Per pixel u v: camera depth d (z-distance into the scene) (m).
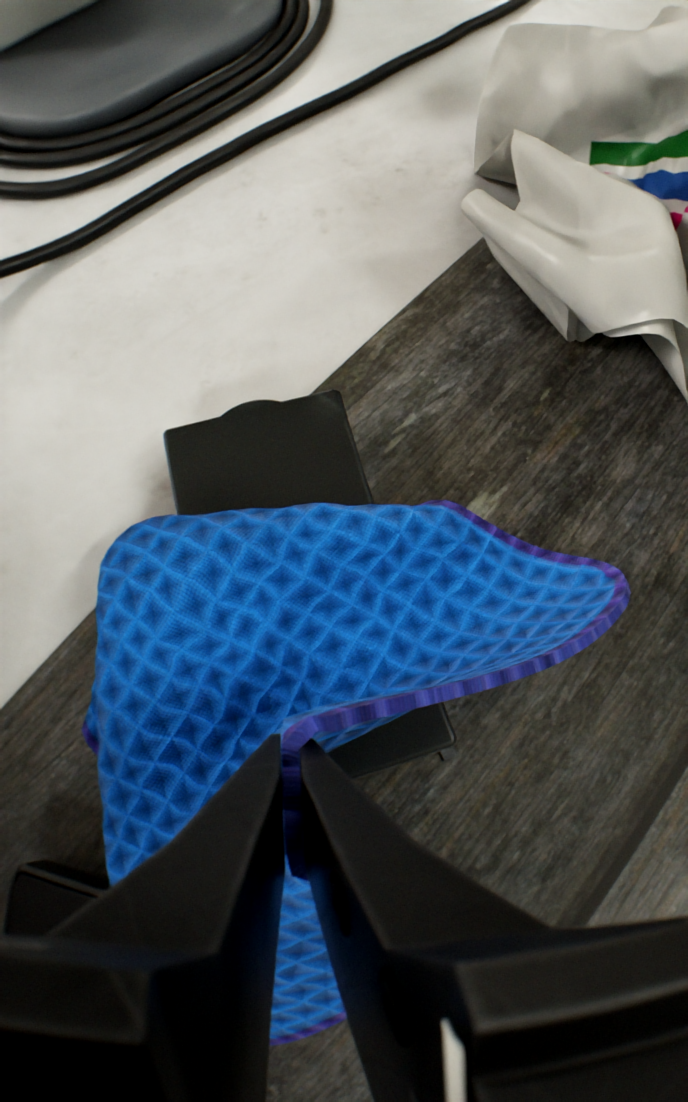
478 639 0.180
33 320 0.228
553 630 0.172
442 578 0.190
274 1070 0.127
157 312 0.243
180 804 0.138
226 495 0.190
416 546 0.188
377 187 0.296
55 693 0.168
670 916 0.174
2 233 0.243
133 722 0.141
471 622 0.185
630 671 0.213
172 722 0.145
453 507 0.204
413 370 0.253
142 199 0.260
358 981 0.062
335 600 0.176
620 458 0.253
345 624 0.175
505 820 0.182
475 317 0.271
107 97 0.269
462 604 0.189
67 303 0.235
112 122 0.277
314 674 0.168
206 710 0.151
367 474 0.229
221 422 0.201
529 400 0.257
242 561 0.167
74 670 0.173
